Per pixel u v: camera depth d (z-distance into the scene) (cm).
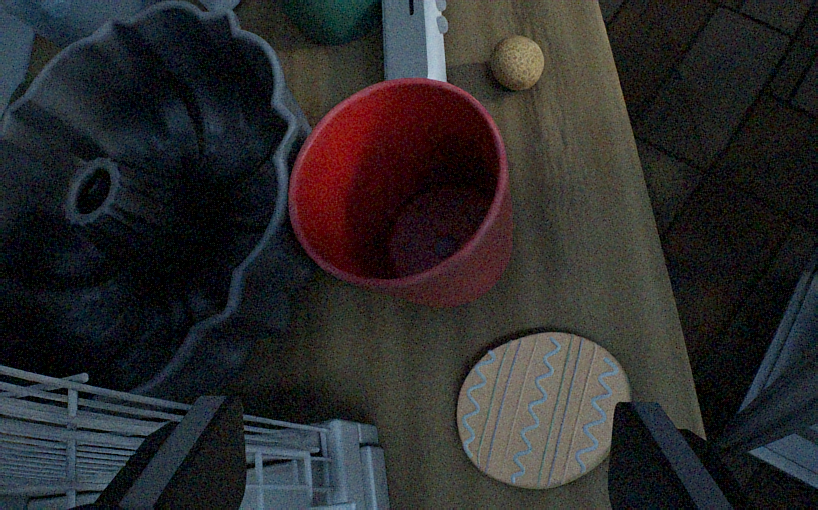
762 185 116.7
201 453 10.1
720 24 129.7
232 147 46.1
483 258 29.1
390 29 41.2
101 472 34.4
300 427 28.6
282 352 39.5
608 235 34.6
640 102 130.6
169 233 38.2
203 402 11.6
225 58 40.6
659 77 130.8
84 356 42.8
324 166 32.9
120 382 41.4
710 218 118.3
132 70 44.1
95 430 42.6
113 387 41.0
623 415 11.5
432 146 35.0
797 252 110.7
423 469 34.1
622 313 33.1
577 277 34.5
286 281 34.9
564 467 30.8
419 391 35.6
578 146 36.9
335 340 38.4
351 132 33.0
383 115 32.8
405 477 34.3
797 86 119.7
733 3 130.0
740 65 125.4
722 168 120.4
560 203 36.2
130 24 40.4
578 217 35.6
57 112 44.0
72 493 16.5
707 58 128.4
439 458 34.0
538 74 37.6
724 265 114.7
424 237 37.7
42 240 45.5
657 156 125.7
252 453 24.6
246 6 50.8
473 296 34.7
